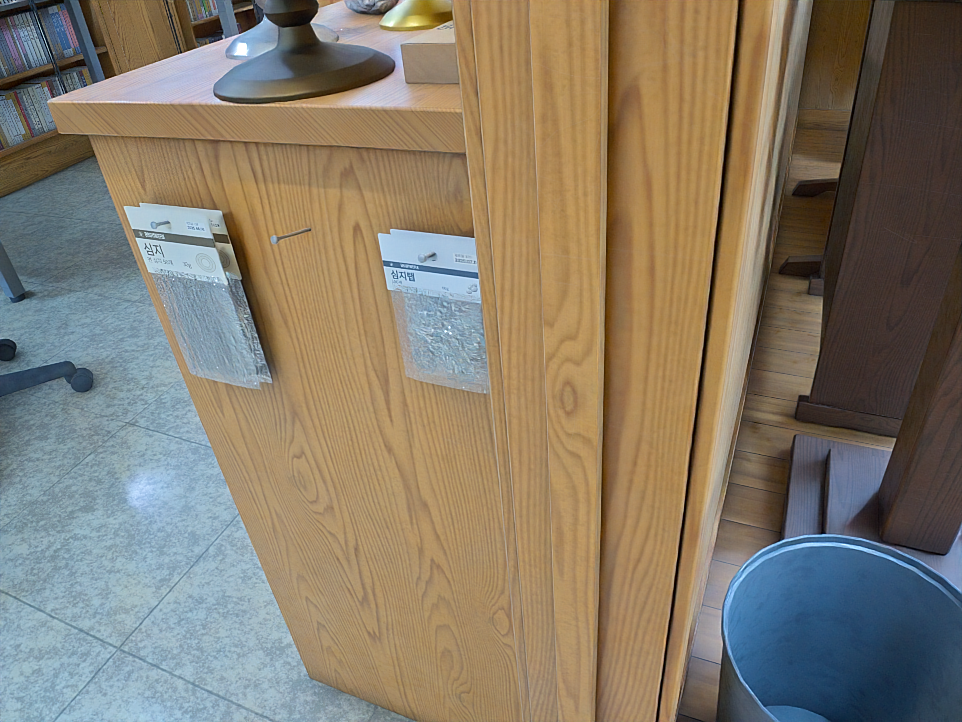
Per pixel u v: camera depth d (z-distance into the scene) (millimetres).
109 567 1253
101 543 1303
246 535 1294
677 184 285
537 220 321
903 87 1024
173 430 1570
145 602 1184
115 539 1309
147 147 553
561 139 282
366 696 998
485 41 283
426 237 479
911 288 1186
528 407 389
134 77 588
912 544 1047
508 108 296
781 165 1499
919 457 961
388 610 823
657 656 473
